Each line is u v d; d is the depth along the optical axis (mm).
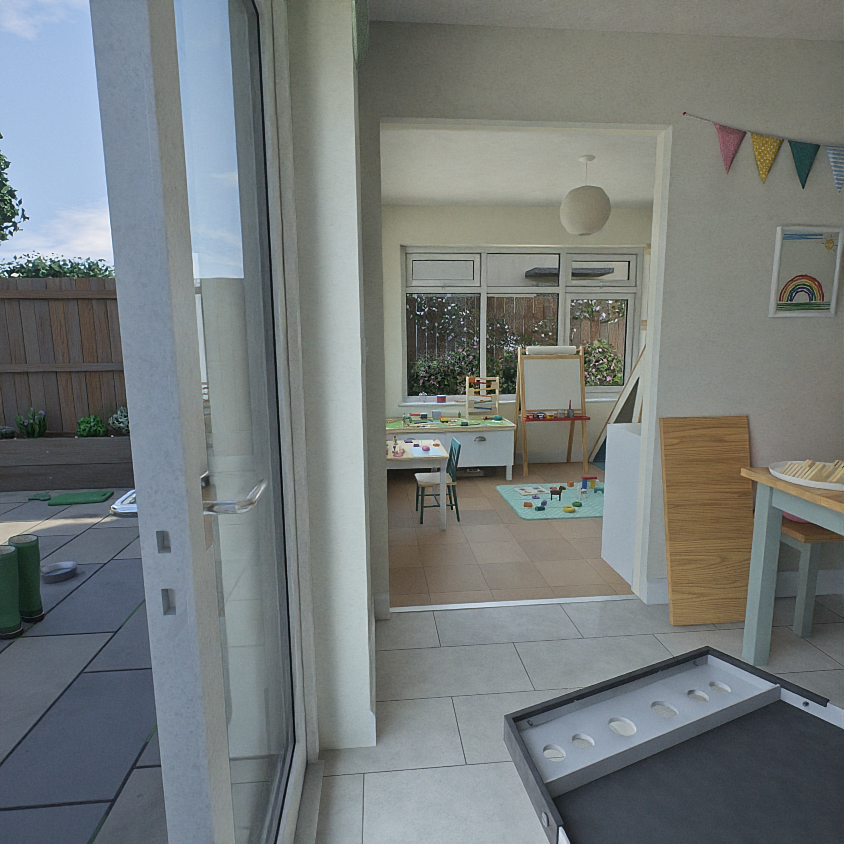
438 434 4477
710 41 2123
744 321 2313
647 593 2452
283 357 1308
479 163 3654
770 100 2180
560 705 714
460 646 2141
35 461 4398
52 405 4779
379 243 2124
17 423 4778
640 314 5255
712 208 2225
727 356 2330
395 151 3404
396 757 1577
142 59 522
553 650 2108
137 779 1507
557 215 4917
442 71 2049
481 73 2063
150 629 629
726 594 2296
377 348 2186
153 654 634
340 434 1468
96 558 3045
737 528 2318
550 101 2102
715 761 644
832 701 1800
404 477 4750
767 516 1903
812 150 2206
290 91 1327
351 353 1438
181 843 675
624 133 2247
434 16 1979
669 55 2117
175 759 657
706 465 2322
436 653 2095
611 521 2853
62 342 4710
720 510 2315
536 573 2796
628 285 5219
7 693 1882
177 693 645
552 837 543
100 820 1381
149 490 605
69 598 2573
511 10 1947
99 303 4686
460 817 1378
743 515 2323
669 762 644
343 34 1318
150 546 615
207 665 646
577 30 2072
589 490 4257
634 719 714
